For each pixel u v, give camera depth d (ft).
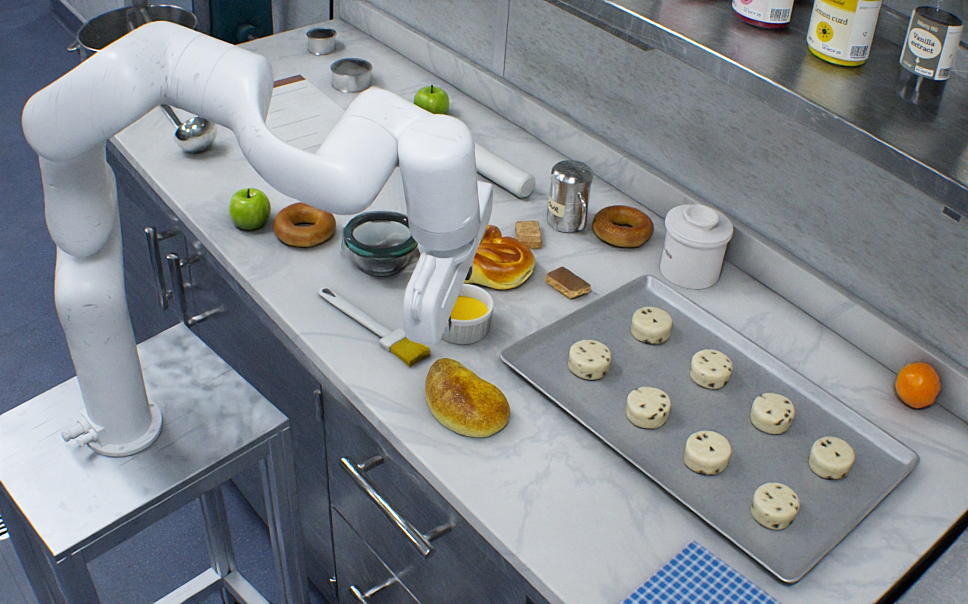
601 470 4.257
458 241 3.433
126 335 4.342
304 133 6.349
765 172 5.213
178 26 3.370
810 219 5.084
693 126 5.502
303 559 5.598
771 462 4.338
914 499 4.197
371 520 5.245
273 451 4.938
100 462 4.568
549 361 4.780
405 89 6.921
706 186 5.591
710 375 4.640
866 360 4.939
